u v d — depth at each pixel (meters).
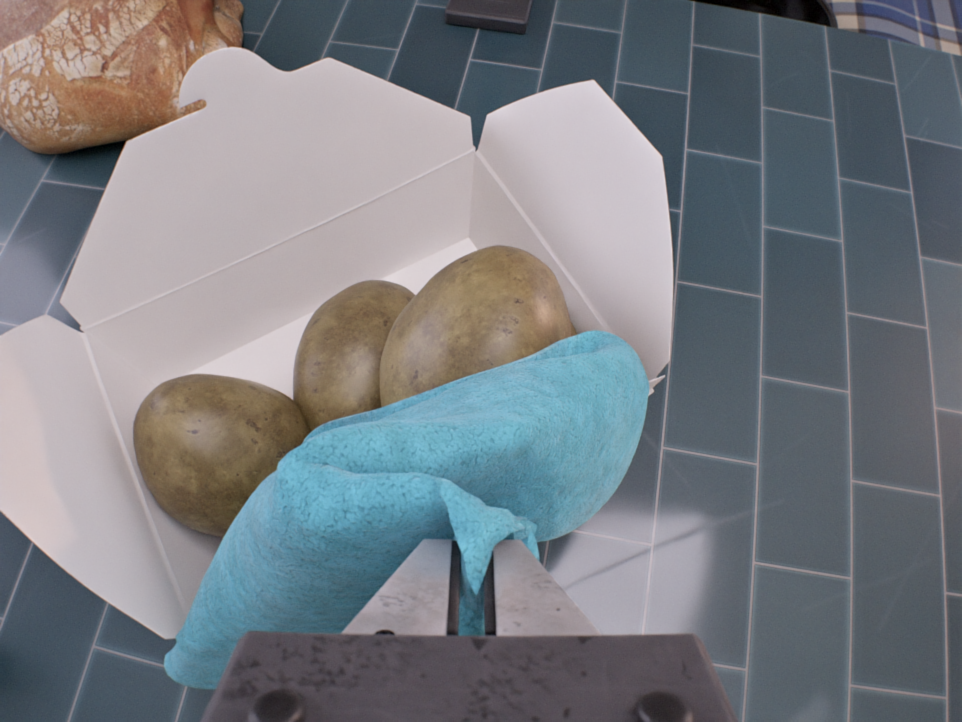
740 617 0.330
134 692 0.312
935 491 0.357
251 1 0.512
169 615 0.251
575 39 0.496
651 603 0.333
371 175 0.343
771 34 0.504
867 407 0.377
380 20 0.502
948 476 0.361
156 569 0.262
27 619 0.324
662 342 0.289
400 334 0.257
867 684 0.316
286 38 0.494
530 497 0.216
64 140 0.416
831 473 0.361
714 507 0.353
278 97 0.284
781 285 0.410
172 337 0.353
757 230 0.426
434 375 0.243
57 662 0.316
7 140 0.454
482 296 0.244
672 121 0.463
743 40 0.500
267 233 0.336
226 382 0.293
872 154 0.455
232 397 0.288
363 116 0.314
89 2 0.383
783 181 0.443
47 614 0.325
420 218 0.384
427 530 0.158
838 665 0.320
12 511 0.209
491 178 0.363
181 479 0.276
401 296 0.338
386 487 0.149
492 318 0.241
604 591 0.335
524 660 0.085
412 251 0.401
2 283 0.405
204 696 0.312
